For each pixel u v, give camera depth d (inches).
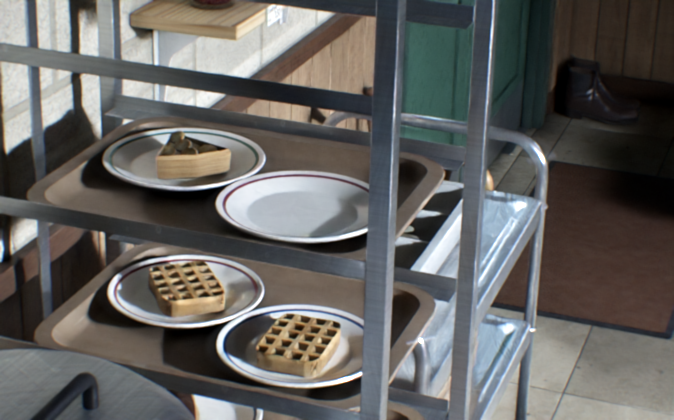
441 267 105.10
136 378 58.57
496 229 111.42
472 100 75.77
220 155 74.09
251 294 78.75
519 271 175.97
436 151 77.41
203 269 80.10
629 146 216.00
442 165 76.49
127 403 56.68
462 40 179.52
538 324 164.19
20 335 82.35
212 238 65.99
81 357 59.94
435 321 97.57
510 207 115.33
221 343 73.45
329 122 120.68
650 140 218.55
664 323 164.82
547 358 157.17
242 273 80.91
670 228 188.83
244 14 89.64
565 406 148.26
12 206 69.14
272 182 73.52
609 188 200.49
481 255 107.13
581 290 171.80
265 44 111.55
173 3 91.43
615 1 230.23
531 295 120.10
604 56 234.04
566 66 235.98
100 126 88.24
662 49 230.44
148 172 75.02
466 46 181.93
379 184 61.06
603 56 234.10
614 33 232.14
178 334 75.88
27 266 81.04
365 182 75.55
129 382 58.20
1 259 79.91
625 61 233.20
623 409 148.03
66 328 75.31
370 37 134.93
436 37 169.57
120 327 76.40
